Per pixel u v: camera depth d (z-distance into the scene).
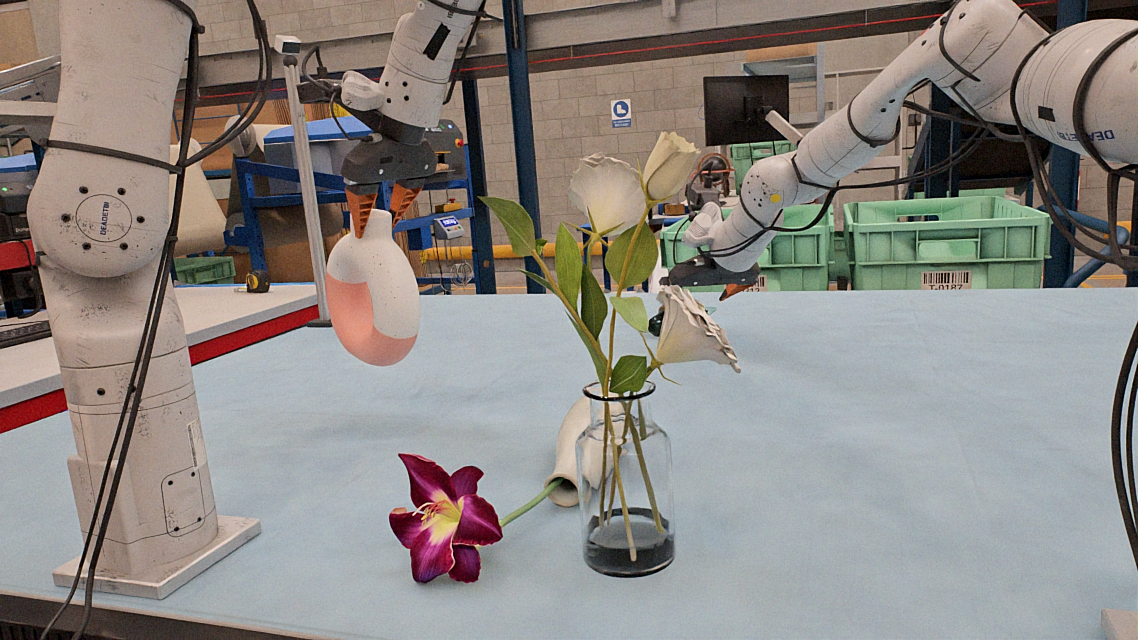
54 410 1.500
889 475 0.753
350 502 0.780
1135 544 0.462
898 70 0.801
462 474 0.640
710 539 0.656
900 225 1.721
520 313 1.659
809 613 0.546
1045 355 1.100
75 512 0.808
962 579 0.574
